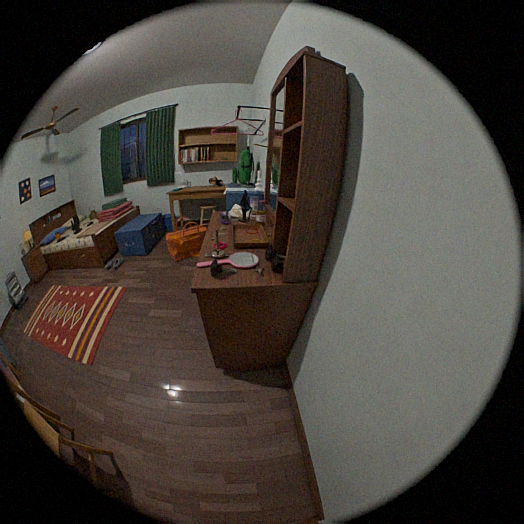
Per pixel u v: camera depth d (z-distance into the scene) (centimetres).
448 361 9.7
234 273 57.1
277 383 85.9
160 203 271.8
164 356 94.2
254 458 45.7
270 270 59.7
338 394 38.1
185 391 76.6
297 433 57.9
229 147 235.4
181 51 56.5
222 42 53.5
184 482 25.9
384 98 14.1
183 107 178.8
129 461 25.4
